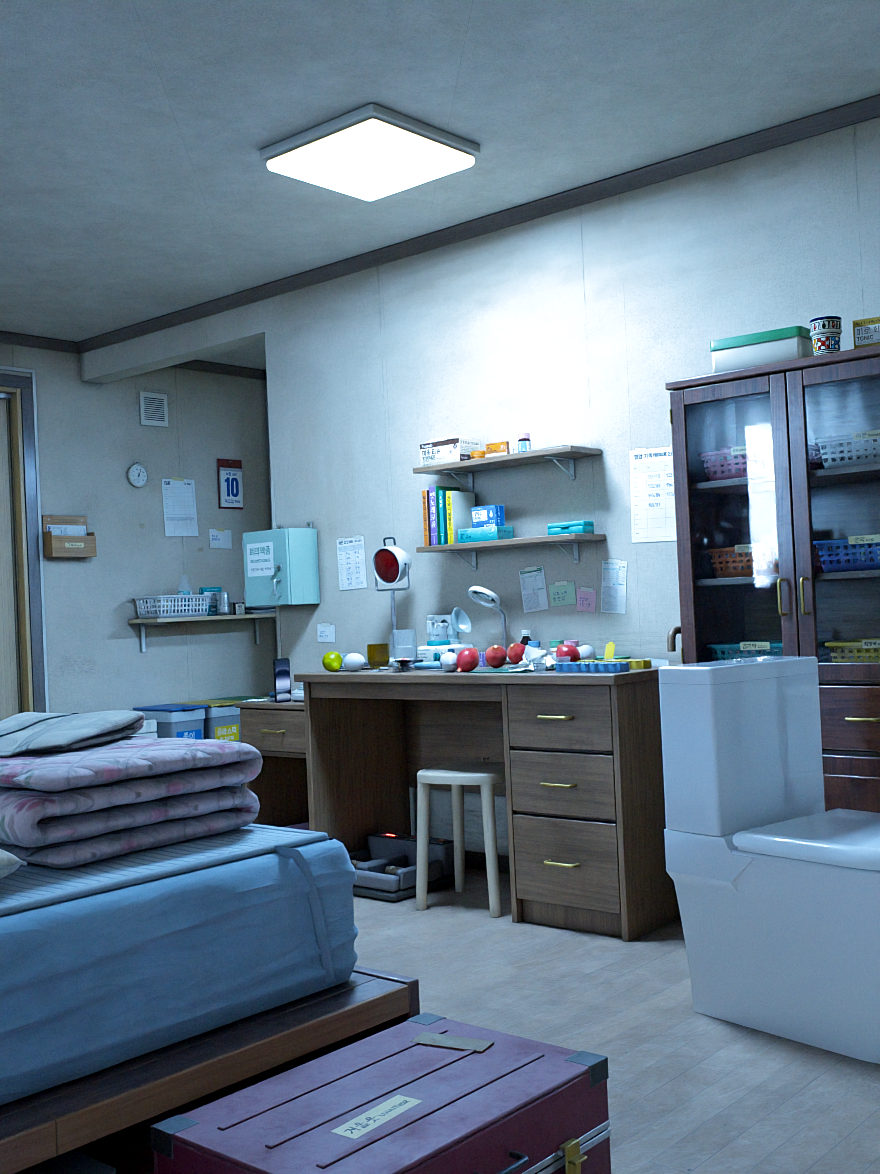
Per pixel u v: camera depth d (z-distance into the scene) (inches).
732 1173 79.96
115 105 128.42
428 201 163.33
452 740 175.81
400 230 175.33
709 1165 81.22
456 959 131.06
